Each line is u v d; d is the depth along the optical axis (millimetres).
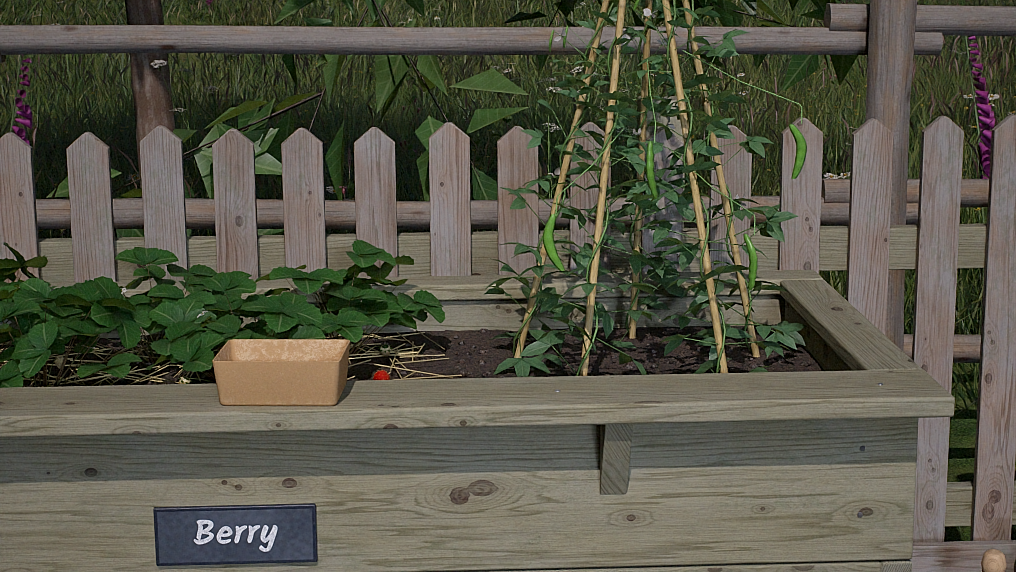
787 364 2685
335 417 2176
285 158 2966
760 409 2202
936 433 3130
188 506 2276
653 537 2321
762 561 2337
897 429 2307
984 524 3171
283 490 2282
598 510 2309
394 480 2286
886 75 3603
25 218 2965
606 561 2325
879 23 3590
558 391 2248
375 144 2969
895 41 3585
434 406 2185
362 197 2987
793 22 15508
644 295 2914
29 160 2945
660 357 2728
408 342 2841
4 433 2159
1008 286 3079
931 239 3053
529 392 2245
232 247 2994
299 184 2977
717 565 2341
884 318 3079
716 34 3664
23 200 2959
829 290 2833
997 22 3678
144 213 2974
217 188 2971
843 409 2208
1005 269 3072
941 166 3027
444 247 3013
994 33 3697
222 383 2182
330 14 15835
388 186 2985
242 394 2185
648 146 2327
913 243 3073
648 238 3027
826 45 3677
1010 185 3040
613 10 2577
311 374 2174
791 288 2850
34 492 2265
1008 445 3141
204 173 4440
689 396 2221
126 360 2496
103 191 2962
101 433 2166
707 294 2739
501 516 2304
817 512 2326
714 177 3011
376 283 2821
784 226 3035
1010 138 3022
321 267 3009
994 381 3114
